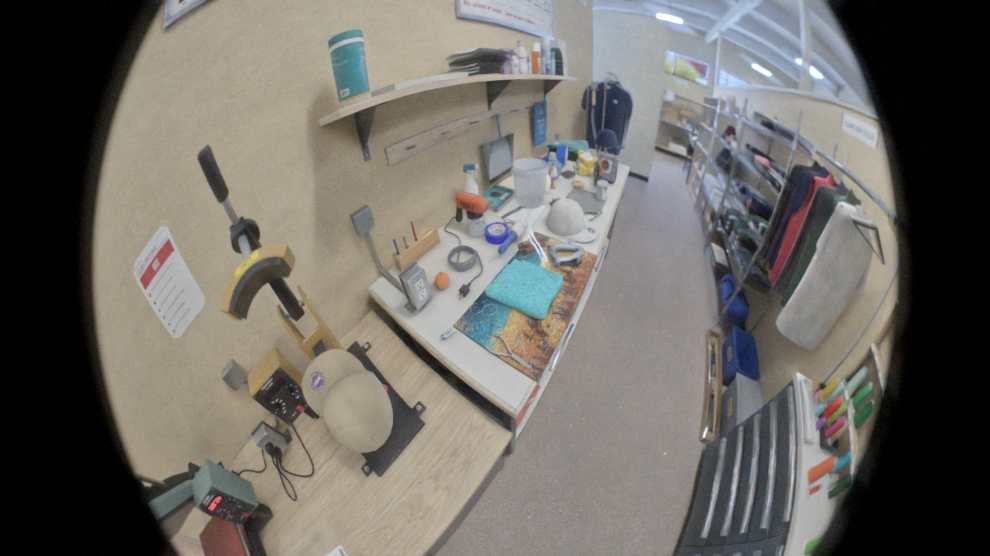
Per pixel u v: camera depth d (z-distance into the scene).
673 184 3.705
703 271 2.008
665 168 4.363
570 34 1.716
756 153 1.079
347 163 0.686
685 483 0.775
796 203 0.471
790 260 0.533
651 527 0.667
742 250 1.307
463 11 0.780
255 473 0.350
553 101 1.846
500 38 1.054
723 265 1.742
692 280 1.940
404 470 0.504
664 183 3.712
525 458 1.129
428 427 0.602
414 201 1.014
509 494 0.985
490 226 1.071
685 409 1.118
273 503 0.306
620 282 2.037
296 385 0.474
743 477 0.382
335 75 0.434
